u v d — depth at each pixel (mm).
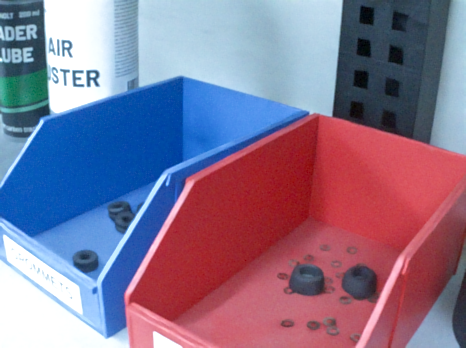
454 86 465
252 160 309
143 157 412
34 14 450
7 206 331
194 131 428
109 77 386
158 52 653
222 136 413
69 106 391
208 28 600
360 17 435
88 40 370
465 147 476
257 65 579
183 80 419
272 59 566
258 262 340
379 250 355
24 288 311
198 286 301
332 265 338
